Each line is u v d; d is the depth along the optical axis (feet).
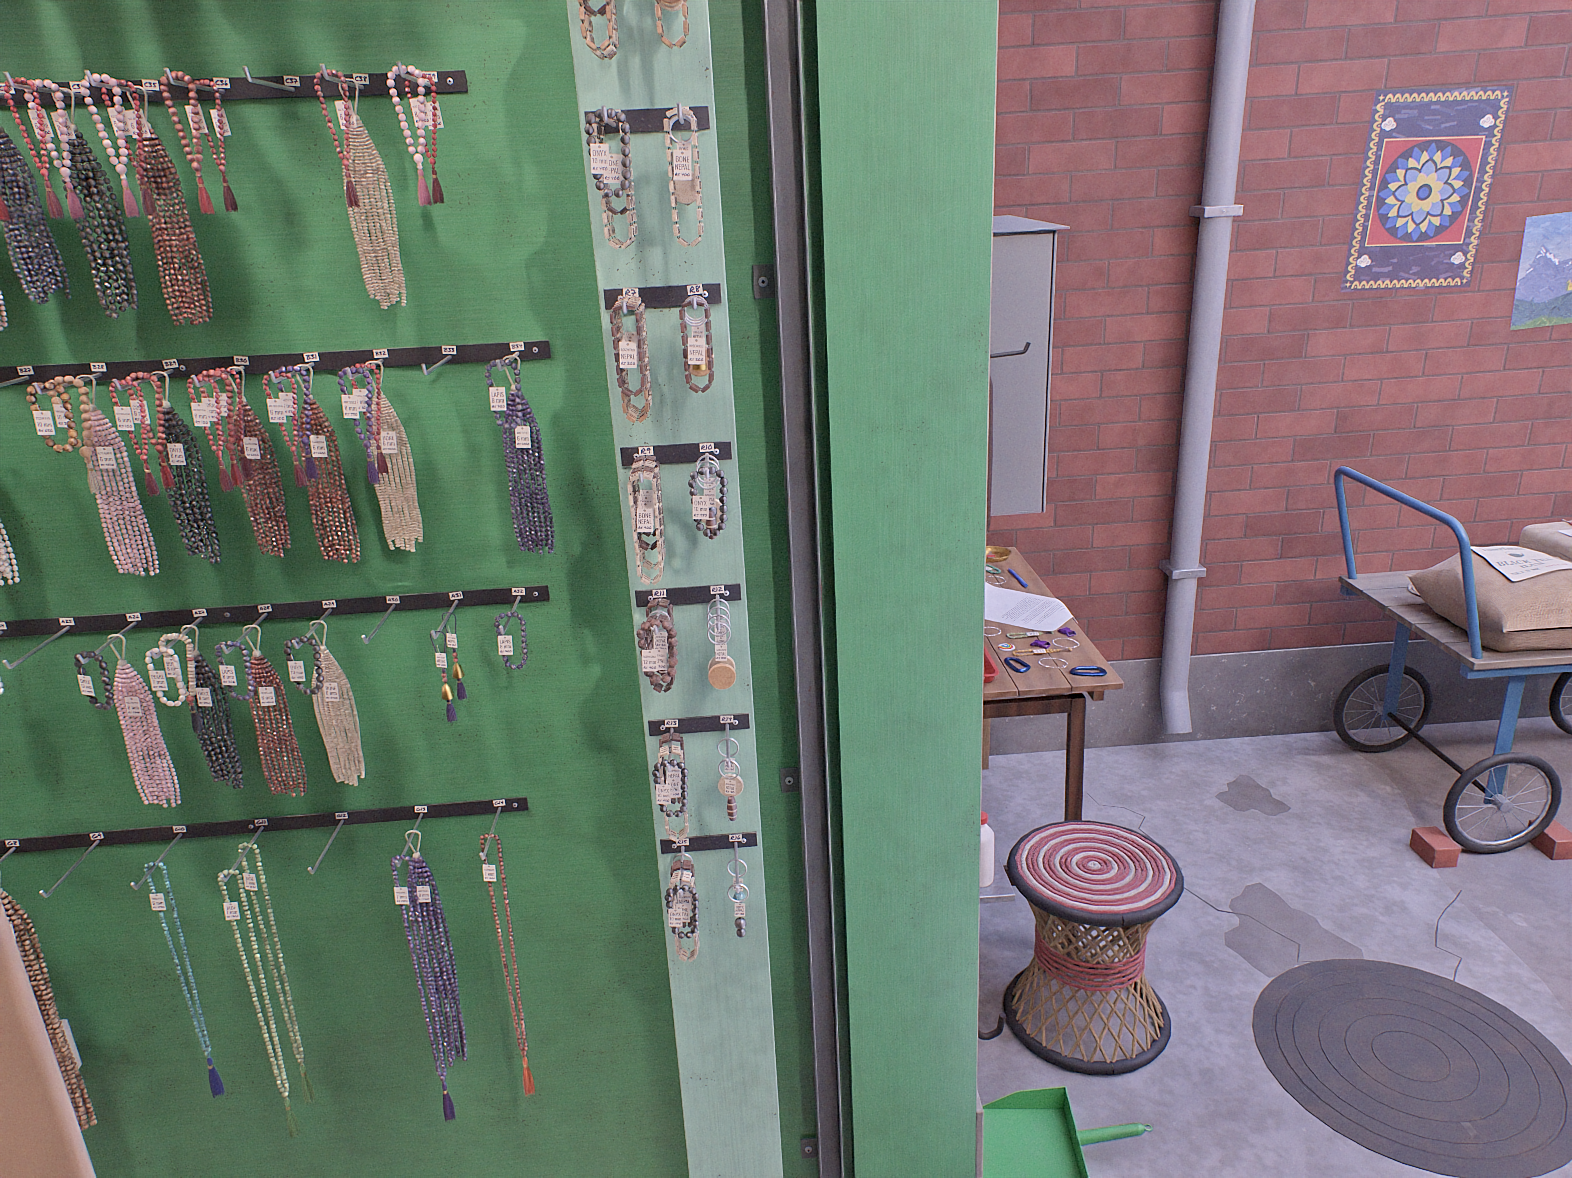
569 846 5.467
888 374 4.612
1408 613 10.066
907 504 4.819
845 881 5.492
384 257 4.250
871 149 4.300
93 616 4.877
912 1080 5.969
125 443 4.637
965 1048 5.916
